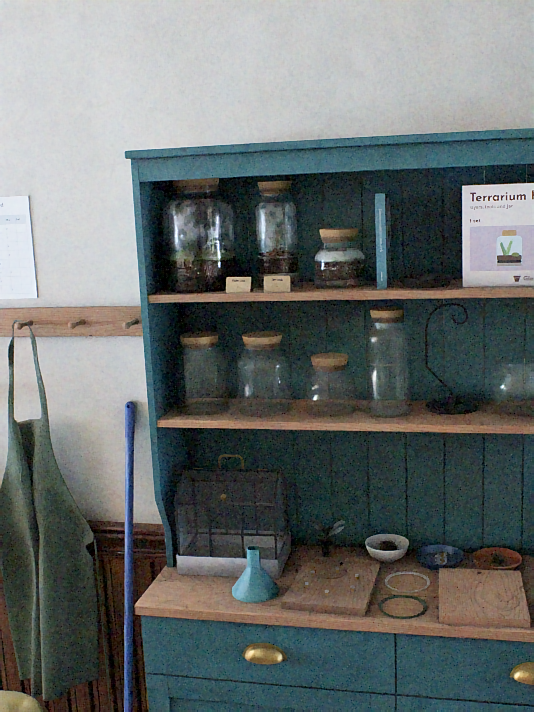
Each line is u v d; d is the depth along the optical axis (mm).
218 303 2214
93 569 2459
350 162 1847
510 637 1808
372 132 2094
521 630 1802
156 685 2038
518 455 2119
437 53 2026
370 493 2223
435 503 2190
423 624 1848
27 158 2305
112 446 2416
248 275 2182
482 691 1858
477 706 1868
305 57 2094
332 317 2155
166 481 2138
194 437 2301
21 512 2393
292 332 2185
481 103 2026
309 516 2273
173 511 2189
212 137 2183
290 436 2241
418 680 1887
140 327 2310
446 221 2049
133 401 2375
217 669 1993
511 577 2005
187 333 2145
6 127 2301
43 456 2385
